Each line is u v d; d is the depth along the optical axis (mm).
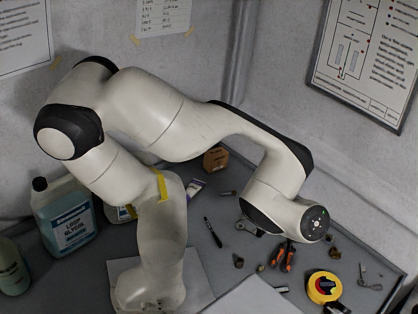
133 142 1285
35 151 1004
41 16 795
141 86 506
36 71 874
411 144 928
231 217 1270
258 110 1375
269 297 376
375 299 999
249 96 1393
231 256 1124
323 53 1057
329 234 1215
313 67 1103
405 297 1056
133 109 506
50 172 1085
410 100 876
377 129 1008
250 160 1523
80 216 1015
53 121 479
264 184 639
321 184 1265
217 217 1264
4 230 1041
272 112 1331
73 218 994
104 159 629
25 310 856
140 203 764
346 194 1188
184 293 967
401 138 950
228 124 581
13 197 1021
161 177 749
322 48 1052
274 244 1180
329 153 1182
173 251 674
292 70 1186
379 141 1017
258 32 1235
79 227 1033
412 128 909
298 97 1210
